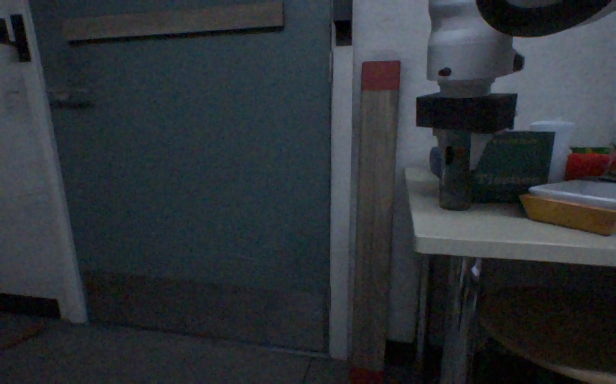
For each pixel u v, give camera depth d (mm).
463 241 377
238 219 1122
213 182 1110
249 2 957
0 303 1443
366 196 931
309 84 974
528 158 514
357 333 981
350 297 1098
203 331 1258
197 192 1131
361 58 927
